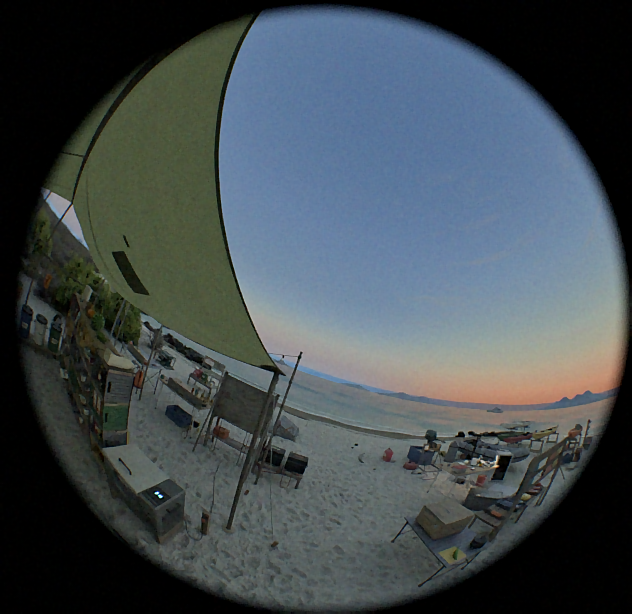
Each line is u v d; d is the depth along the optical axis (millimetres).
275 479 2054
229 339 914
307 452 3644
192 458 1596
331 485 2279
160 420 1969
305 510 1408
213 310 692
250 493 1454
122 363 806
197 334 1020
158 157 191
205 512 571
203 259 451
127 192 255
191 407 3328
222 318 738
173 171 229
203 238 386
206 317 746
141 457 580
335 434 5926
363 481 2582
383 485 2429
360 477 2761
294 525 1037
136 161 180
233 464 2021
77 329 688
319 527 1071
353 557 515
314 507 1520
